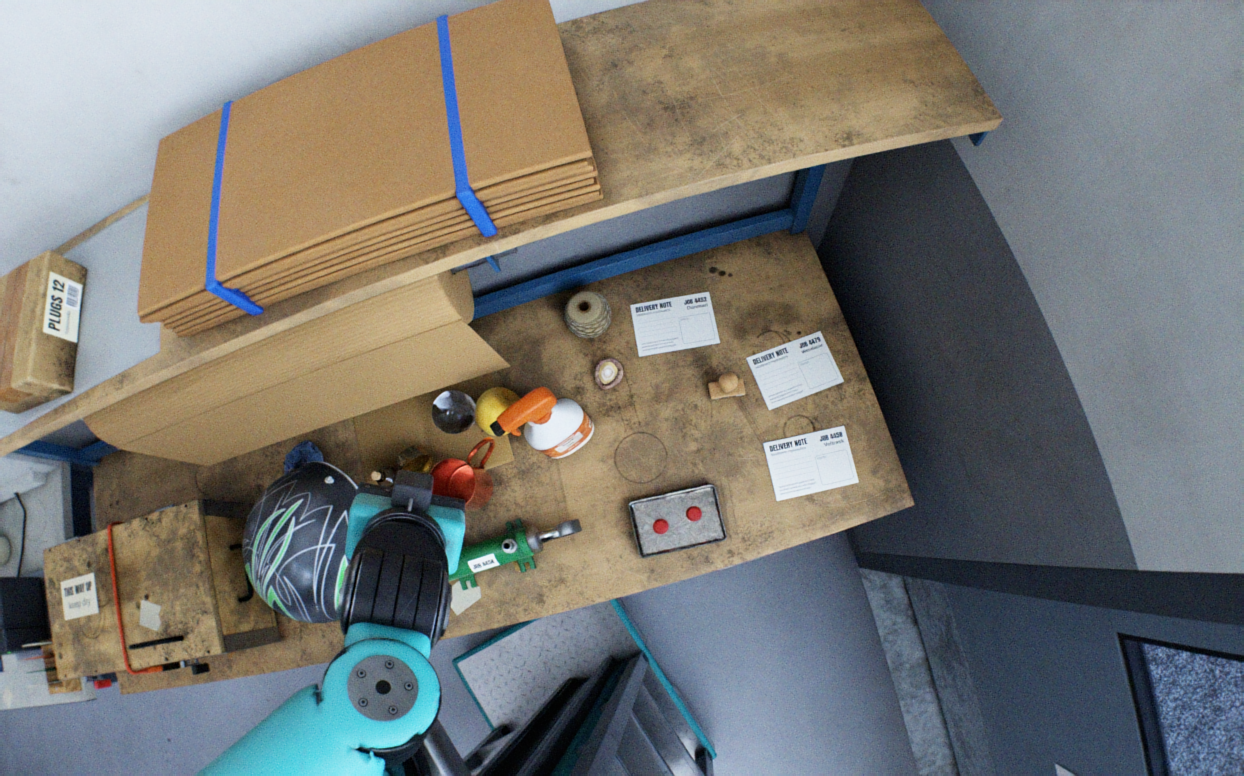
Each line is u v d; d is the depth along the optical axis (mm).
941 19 580
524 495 1017
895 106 448
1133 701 721
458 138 394
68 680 915
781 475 991
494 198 410
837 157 452
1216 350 377
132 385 445
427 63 418
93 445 1040
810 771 1629
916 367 996
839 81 457
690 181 442
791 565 1790
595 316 1001
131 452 1103
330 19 451
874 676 1686
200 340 447
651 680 1607
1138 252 435
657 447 1020
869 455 989
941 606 1469
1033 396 671
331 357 634
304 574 765
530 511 1010
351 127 408
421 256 445
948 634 1459
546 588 977
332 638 978
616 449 1024
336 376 680
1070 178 490
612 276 1101
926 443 1042
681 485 1002
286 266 403
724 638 1753
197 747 1755
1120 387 509
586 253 1050
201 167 417
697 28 482
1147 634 672
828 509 973
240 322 447
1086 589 640
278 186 401
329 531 785
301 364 628
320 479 821
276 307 446
